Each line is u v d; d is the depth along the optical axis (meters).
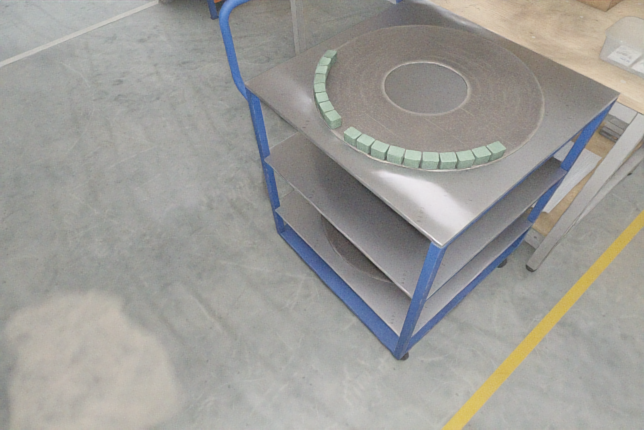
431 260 0.816
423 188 0.838
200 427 1.347
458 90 1.010
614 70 1.063
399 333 1.196
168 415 1.371
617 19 1.196
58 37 2.741
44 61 2.587
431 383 1.397
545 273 1.615
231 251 1.730
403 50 1.110
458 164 0.852
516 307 1.540
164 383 1.431
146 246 1.761
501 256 1.507
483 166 0.866
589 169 1.646
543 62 1.061
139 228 1.816
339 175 1.210
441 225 0.785
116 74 2.479
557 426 1.308
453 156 0.849
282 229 1.590
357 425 1.332
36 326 1.571
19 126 2.240
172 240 1.773
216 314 1.570
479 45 1.109
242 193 1.908
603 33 1.158
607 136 1.759
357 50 1.118
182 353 1.489
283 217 1.451
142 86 2.401
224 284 1.642
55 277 1.691
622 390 1.361
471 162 0.850
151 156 2.069
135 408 1.388
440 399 1.367
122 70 2.500
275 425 1.341
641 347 1.439
